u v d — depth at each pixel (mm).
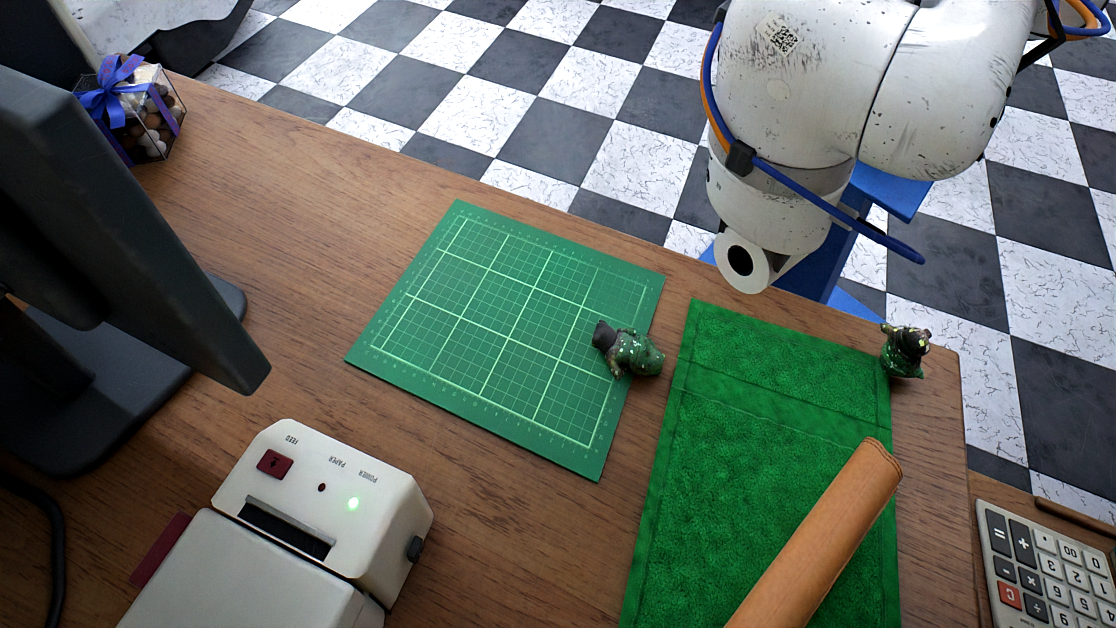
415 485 393
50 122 248
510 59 1932
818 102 257
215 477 457
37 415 475
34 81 258
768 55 264
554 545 431
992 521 650
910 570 425
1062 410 1165
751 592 335
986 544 633
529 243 615
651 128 1713
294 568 343
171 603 331
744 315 561
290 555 348
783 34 258
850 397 508
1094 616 585
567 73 1886
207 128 729
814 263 918
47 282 347
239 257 599
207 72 1850
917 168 244
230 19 1900
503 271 591
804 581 333
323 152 705
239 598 333
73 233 308
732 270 365
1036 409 1165
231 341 369
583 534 436
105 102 650
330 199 654
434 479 459
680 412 496
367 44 1975
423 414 494
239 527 358
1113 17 2195
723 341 542
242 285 576
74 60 681
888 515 446
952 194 1559
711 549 428
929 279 1372
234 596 333
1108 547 654
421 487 455
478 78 1858
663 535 433
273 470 378
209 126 732
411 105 1761
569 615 402
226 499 369
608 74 1887
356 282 581
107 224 281
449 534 434
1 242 321
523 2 2178
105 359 508
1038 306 1328
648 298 573
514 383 511
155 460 465
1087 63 1987
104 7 1501
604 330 525
